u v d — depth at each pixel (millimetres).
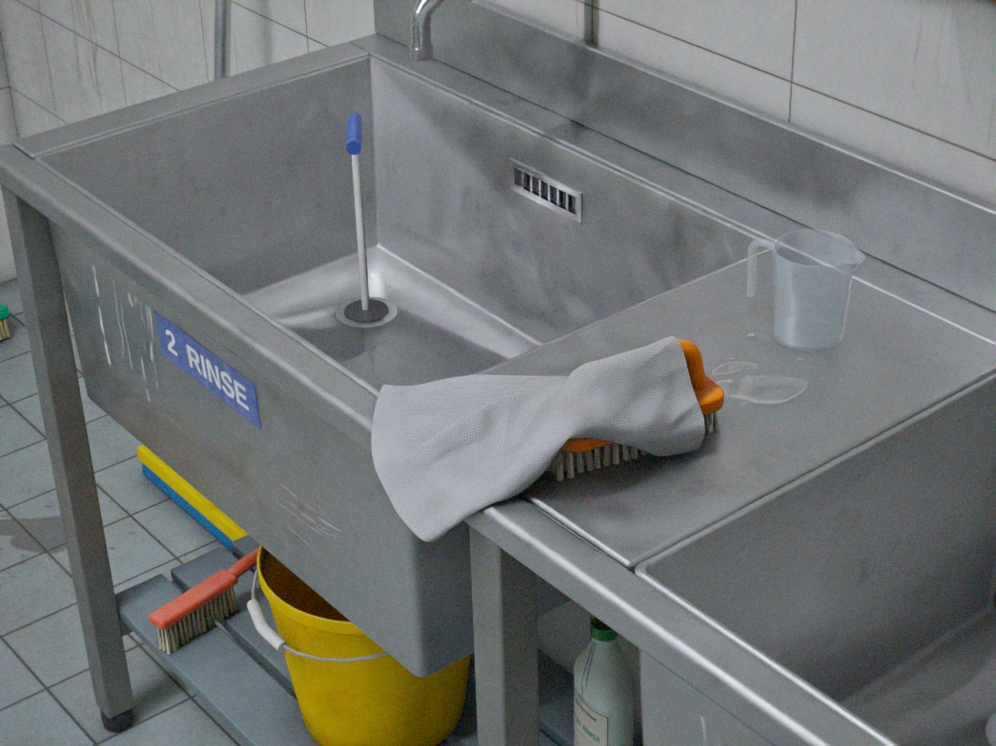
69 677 2559
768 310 1664
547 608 1793
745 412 1515
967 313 1650
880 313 1654
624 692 1961
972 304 1664
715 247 1850
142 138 2091
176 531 2859
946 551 1610
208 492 1969
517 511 1400
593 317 2052
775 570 1449
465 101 2122
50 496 2952
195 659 2282
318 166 2266
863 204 1735
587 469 1445
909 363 1576
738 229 1816
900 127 1685
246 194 2212
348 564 1743
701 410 1461
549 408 1420
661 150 1948
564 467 1443
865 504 1497
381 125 2281
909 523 1552
